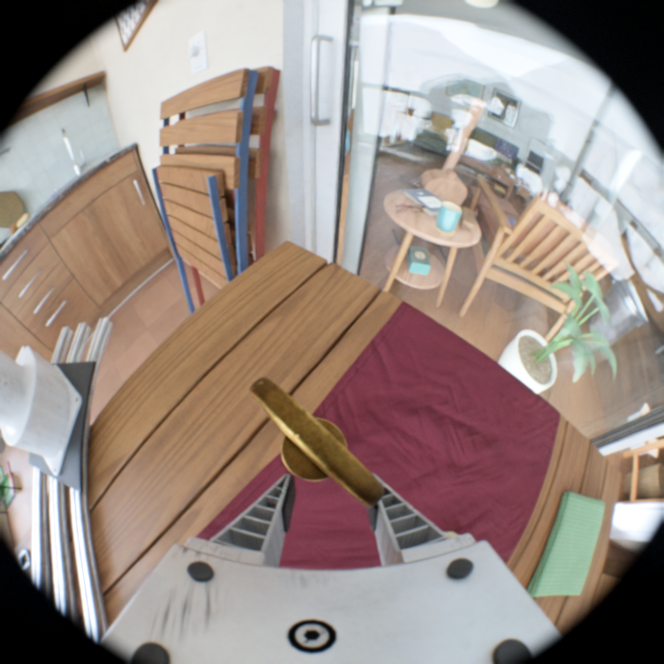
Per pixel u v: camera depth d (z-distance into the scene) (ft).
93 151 2.230
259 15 0.410
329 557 0.514
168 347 0.873
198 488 0.608
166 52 0.700
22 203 1.275
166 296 4.168
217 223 1.359
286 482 0.355
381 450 0.703
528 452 0.657
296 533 0.556
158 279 4.431
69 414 0.555
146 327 3.772
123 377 3.219
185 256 2.234
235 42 0.614
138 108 1.538
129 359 3.407
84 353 3.385
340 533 0.560
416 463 0.677
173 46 0.640
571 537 0.354
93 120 1.683
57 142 1.305
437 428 0.737
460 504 0.589
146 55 0.721
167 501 0.563
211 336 0.907
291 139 1.249
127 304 4.067
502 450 0.676
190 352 0.866
